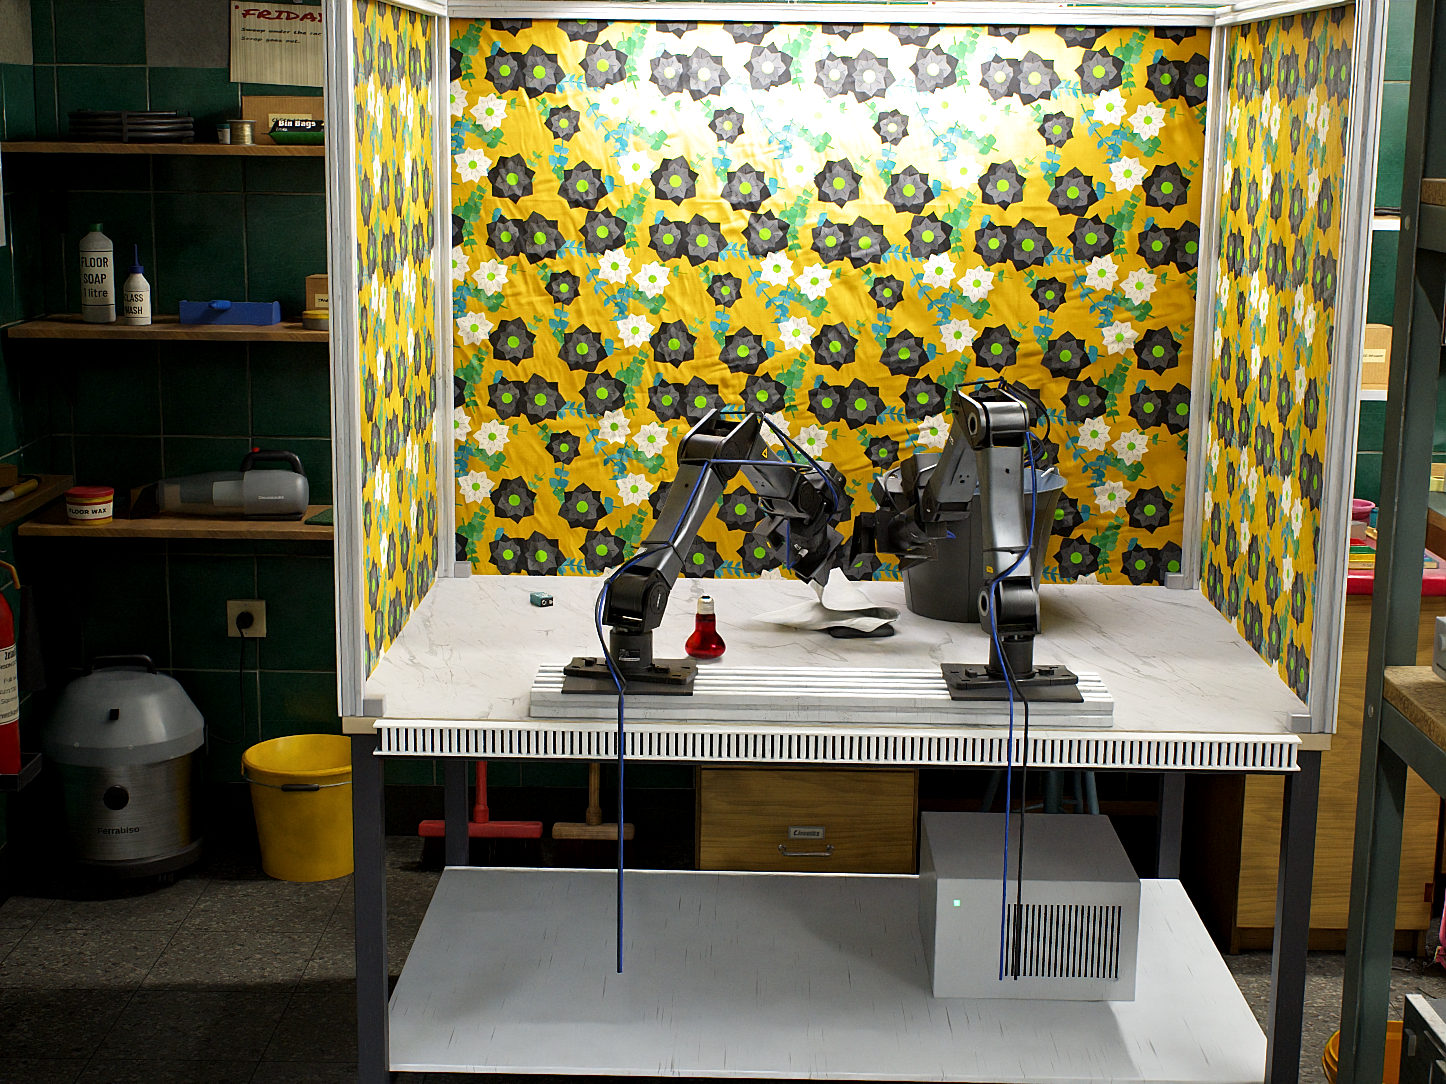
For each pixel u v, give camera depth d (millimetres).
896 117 3840
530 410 3956
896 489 3530
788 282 3901
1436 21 1458
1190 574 3971
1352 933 1576
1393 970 4229
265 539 4803
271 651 4854
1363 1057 1607
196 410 4746
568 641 3524
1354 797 4212
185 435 4759
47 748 4498
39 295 4662
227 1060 3763
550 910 3860
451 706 3131
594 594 3868
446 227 3863
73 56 4596
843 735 3032
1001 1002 3485
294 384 4734
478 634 3563
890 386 3935
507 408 3956
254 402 4742
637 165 3865
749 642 3533
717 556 4004
